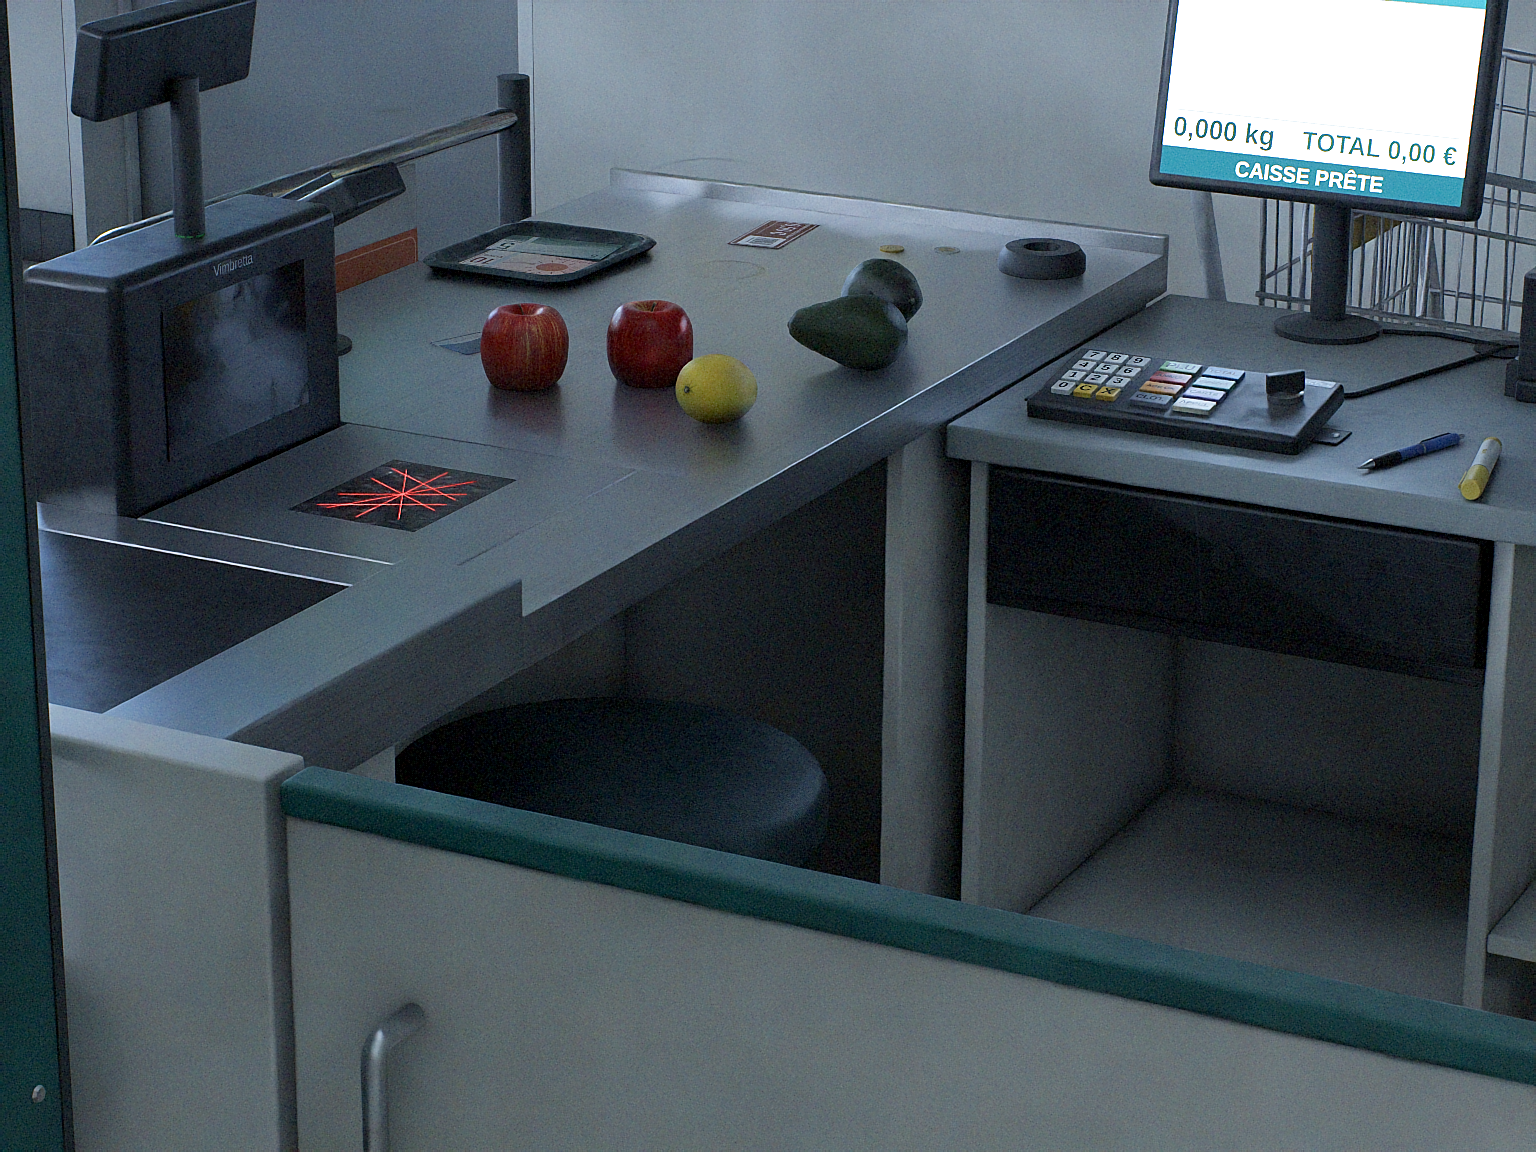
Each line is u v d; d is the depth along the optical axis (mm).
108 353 2851
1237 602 3200
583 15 6470
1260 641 3220
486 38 6761
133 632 2645
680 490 2962
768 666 4012
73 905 2097
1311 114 3460
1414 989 3377
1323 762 3761
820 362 3318
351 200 3232
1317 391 3270
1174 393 3275
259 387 3017
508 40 6741
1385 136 3431
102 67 2841
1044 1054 1835
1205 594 3212
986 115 6171
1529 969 3350
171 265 2894
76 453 2892
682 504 2928
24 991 1986
